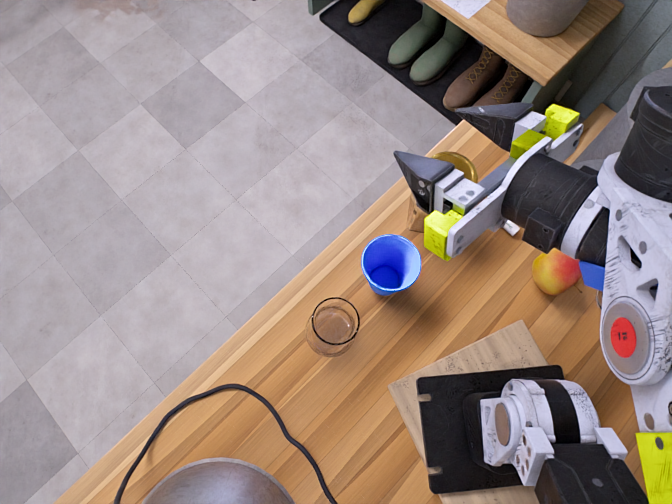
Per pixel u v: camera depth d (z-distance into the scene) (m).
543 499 0.316
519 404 0.372
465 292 0.573
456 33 1.624
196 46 1.812
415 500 0.492
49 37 1.844
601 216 0.264
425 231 0.308
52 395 1.347
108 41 1.830
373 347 0.551
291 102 1.710
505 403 0.379
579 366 0.540
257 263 1.489
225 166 1.617
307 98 1.716
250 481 0.472
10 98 1.737
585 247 0.274
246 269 1.482
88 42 1.830
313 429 0.519
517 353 0.530
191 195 1.578
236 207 1.560
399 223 0.607
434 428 0.494
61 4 1.910
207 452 0.511
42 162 1.633
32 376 1.367
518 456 0.352
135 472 0.504
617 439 0.331
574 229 0.273
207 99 1.720
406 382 0.520
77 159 1.635
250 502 0.450
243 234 1.525
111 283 1.469
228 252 1.503
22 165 1.629
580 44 1.219
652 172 0.225
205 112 1.699
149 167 1.619
